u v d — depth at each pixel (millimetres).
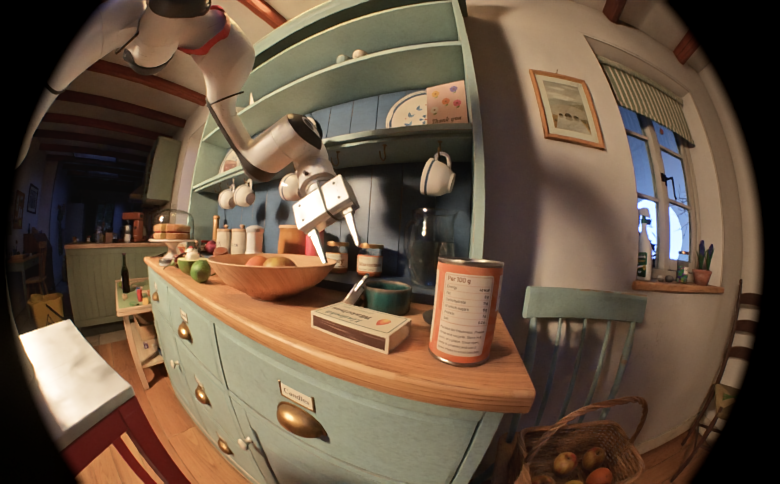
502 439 435
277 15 662
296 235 639
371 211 697
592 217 454
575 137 444
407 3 493
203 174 929
